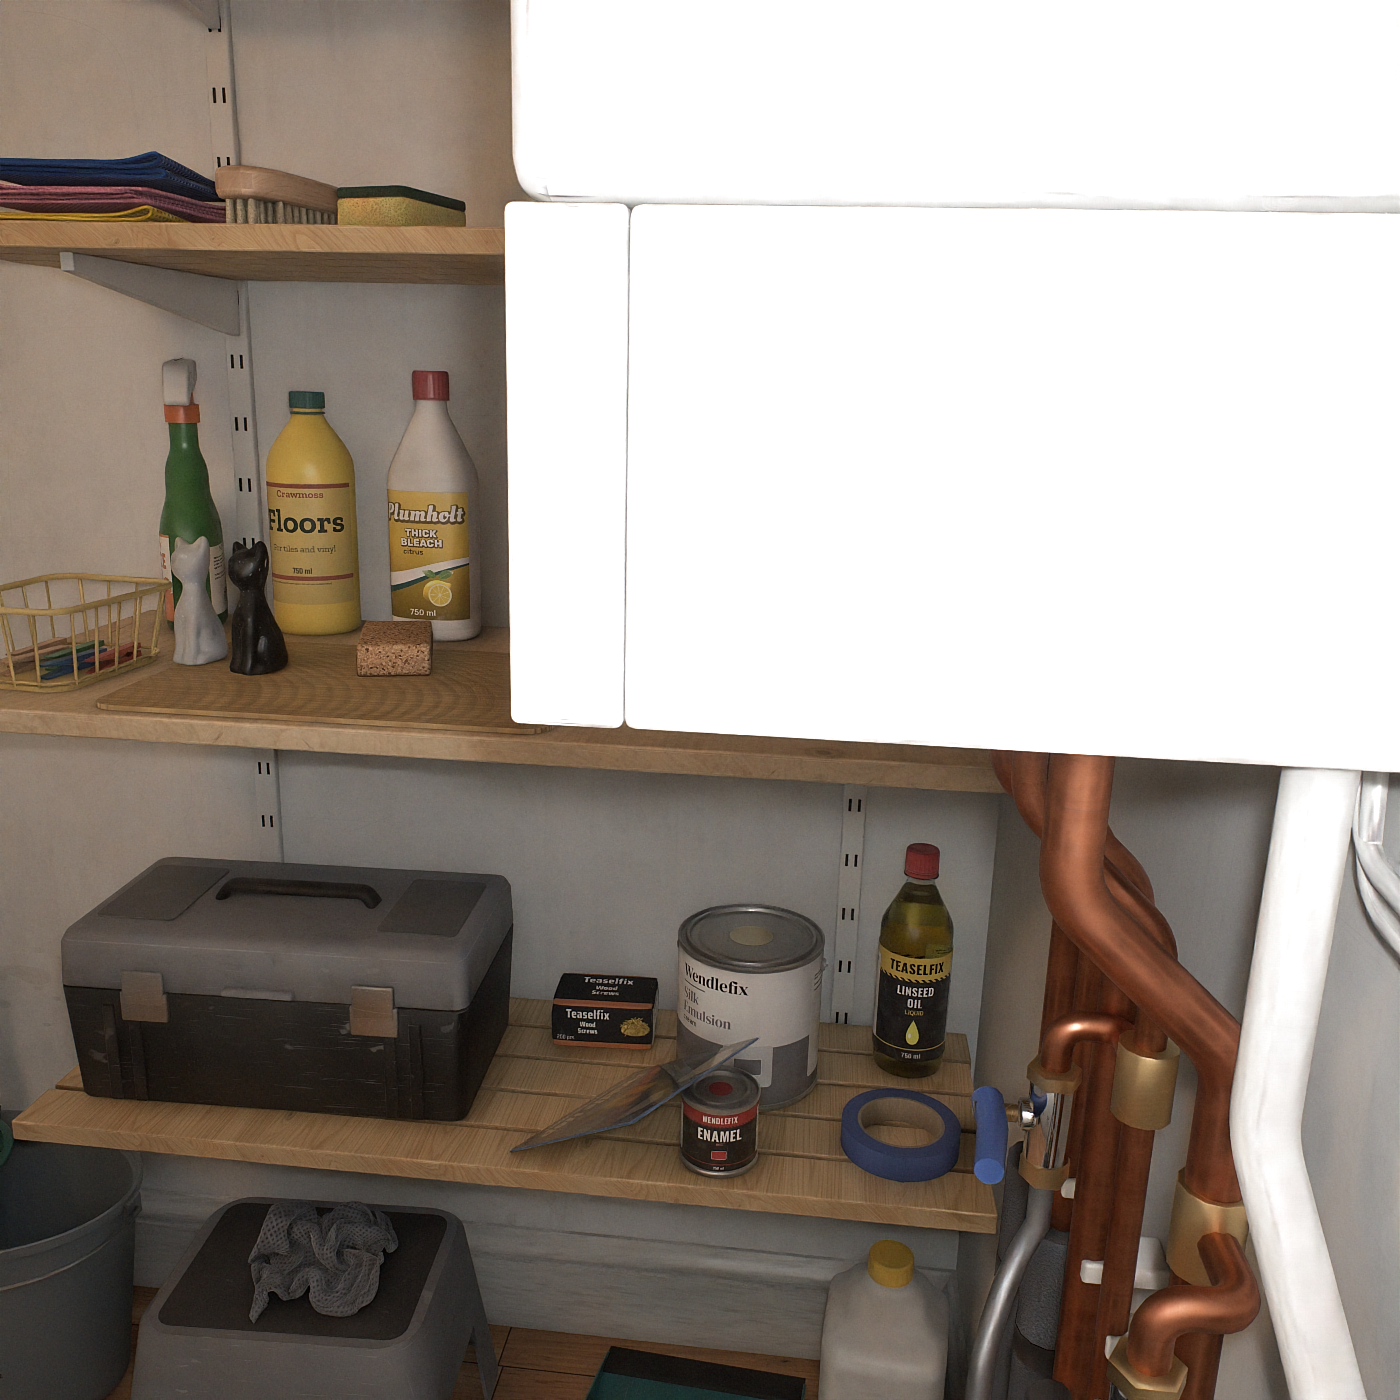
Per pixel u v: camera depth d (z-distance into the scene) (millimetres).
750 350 335
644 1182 1097
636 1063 1285
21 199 1001
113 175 986
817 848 1345
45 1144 1504
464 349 1254
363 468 1297
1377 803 402
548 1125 1175
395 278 1173
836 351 332
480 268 1029
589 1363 1476
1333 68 302
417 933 1164
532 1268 1504
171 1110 1182
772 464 342
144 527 1341
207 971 1147
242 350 1268
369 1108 1176
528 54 324
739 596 352
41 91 1237
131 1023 1164
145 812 1428
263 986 1146
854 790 1311
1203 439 327
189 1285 1283
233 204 975
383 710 955
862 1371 1200
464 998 1139
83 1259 1295
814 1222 1463
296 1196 1539
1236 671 341
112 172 985
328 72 1202
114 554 1353
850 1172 1117
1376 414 321
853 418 336
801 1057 1214
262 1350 1209
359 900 1238
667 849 1365
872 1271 1259
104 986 1159
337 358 1271
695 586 353
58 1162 1506
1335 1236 440
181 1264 1314
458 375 1261
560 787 1361
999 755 572
